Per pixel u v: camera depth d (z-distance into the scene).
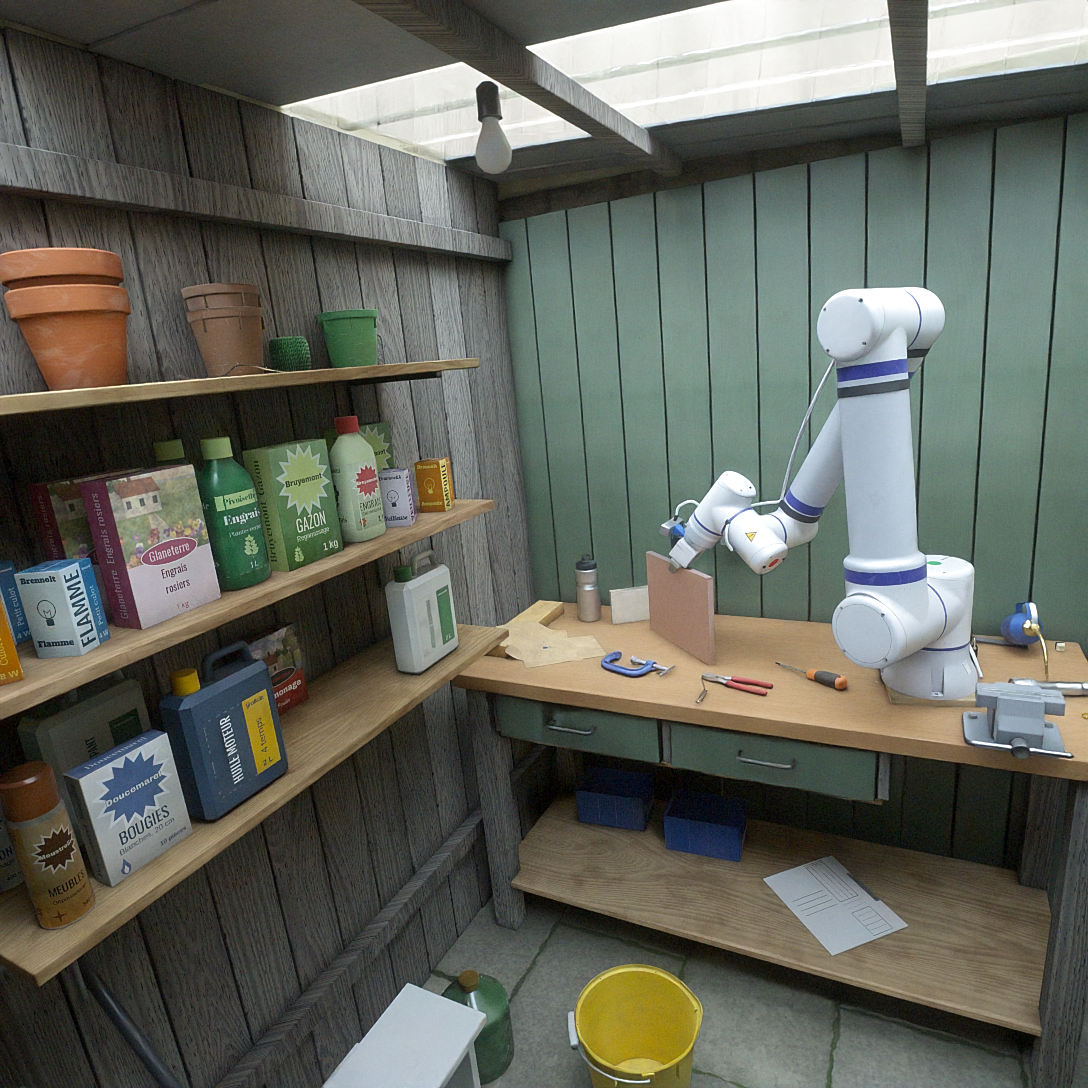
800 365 1.925
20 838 0.855
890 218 1.739
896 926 1.837
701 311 2.005
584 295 2.147
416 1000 1.389
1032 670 1.669
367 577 1.745
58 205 1.080
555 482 2.365
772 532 1.722
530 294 2.226
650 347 2.099
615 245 2.064
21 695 0.802
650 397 2.140
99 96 1.125
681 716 1.677
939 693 1.550
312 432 1.568
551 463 2.352
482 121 1.127
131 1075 1.235
